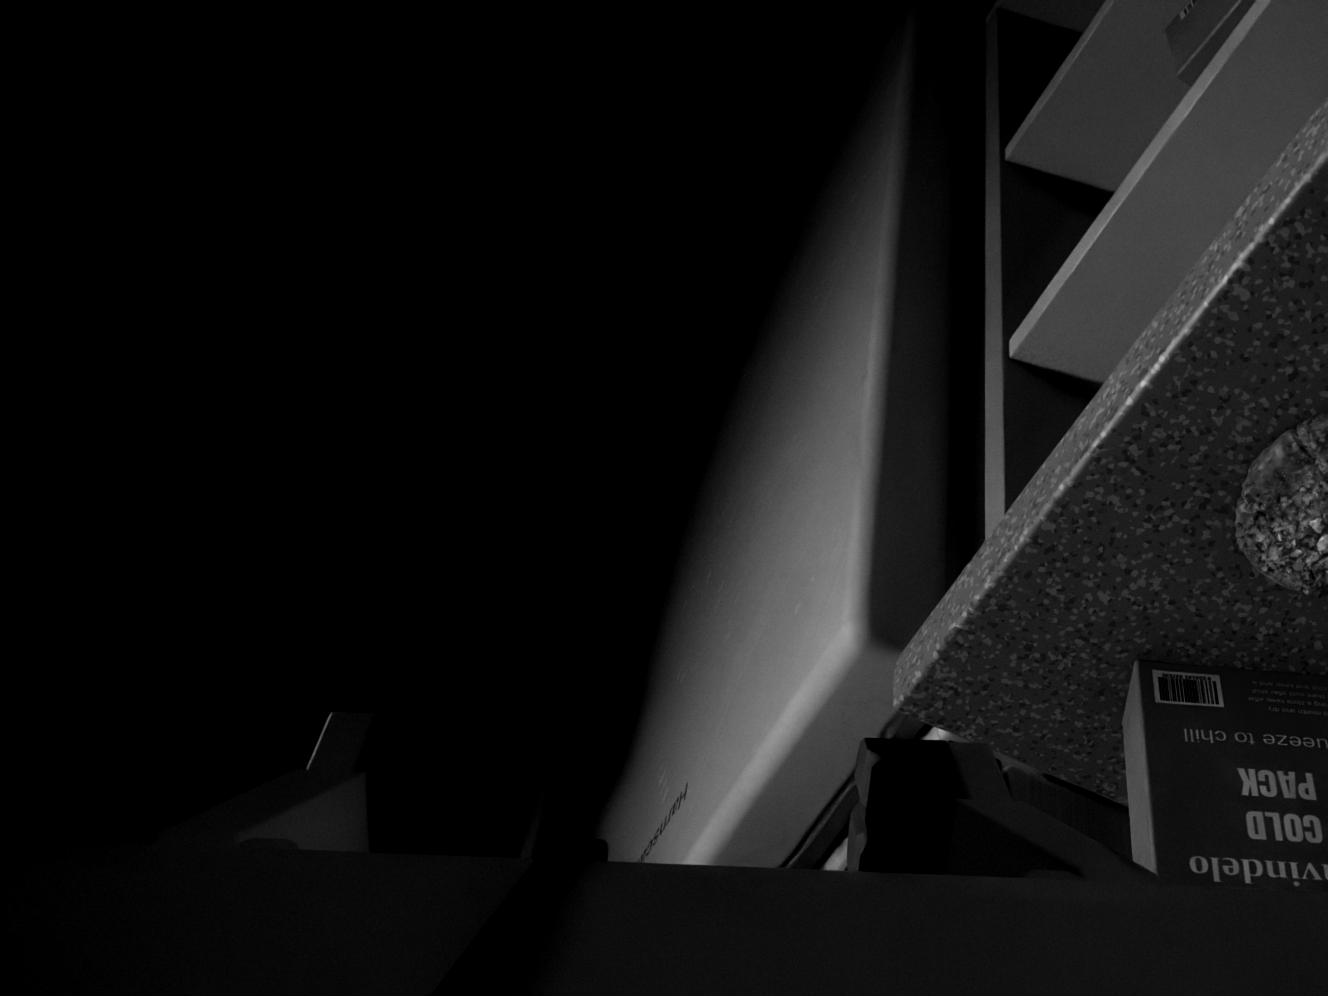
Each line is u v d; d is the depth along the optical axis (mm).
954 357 907
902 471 791
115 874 117
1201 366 525
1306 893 146
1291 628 616
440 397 1545
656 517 1371
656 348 1511
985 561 610
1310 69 685
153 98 1268
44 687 1172
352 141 1321
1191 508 572
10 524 1232
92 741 1172
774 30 1261
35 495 1262
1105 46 903
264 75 1262
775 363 1111
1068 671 635
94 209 1349
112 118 1278
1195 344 519
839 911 129
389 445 1520
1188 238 757
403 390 1536
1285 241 488
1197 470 559
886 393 826
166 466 1358
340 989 110
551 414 1567
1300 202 477
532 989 114
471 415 1564
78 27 1204
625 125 1326
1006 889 137
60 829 1118
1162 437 548
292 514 1408
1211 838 573
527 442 1593
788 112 1322
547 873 123
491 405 1556
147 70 1245
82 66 1234
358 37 1243
